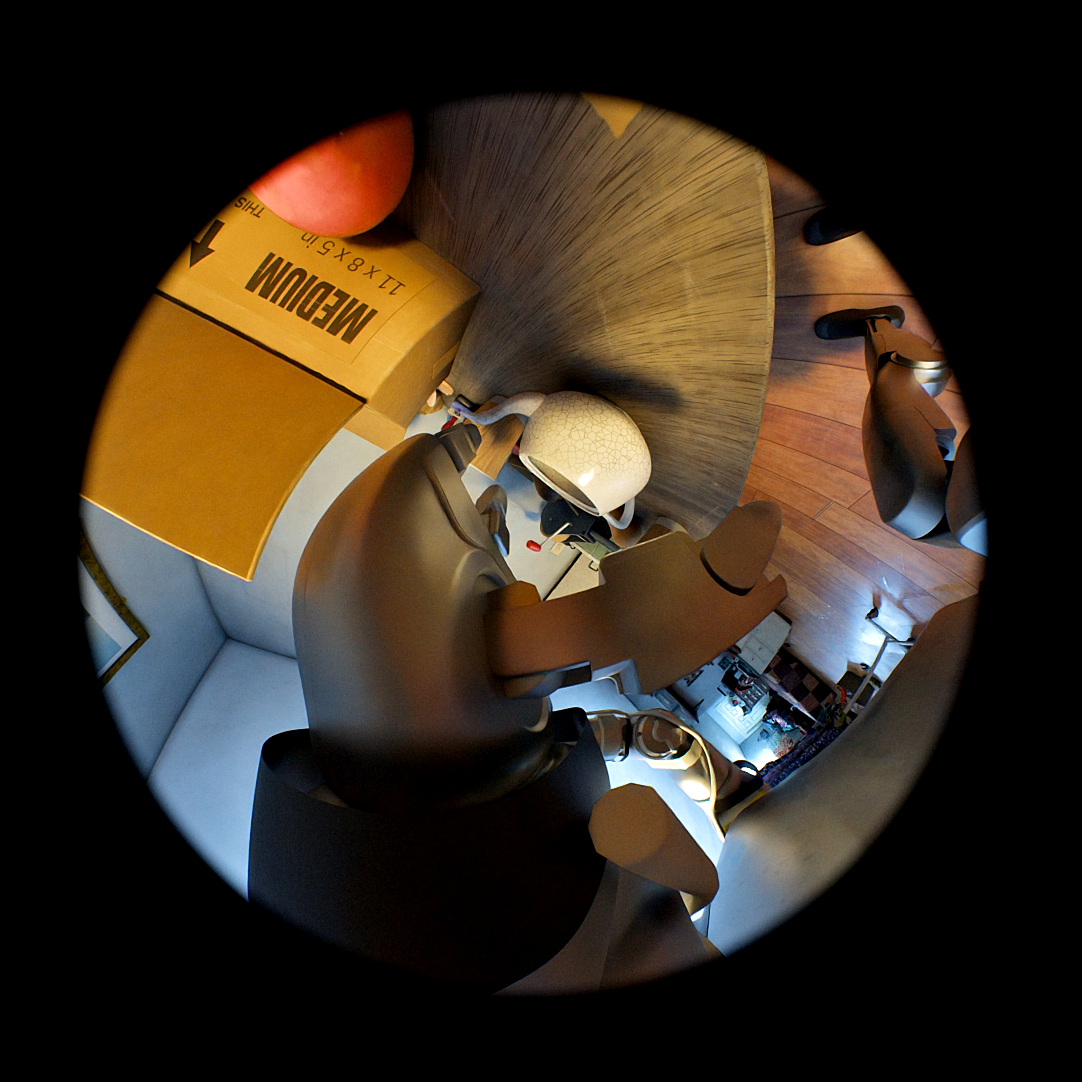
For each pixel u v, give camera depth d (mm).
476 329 85
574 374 105
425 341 58
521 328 74
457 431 72
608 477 118
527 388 161
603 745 110
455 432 70
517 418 222
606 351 67
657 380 65
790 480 280
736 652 1062
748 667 855
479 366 149
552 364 105
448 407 391
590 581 910
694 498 139
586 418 101
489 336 91
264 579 207
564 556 999
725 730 1631
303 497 262
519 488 677
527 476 628
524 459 176
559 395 109
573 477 122
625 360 66
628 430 99
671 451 114
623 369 74
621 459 109
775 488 390
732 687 927
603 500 134
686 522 190
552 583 1067
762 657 753
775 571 671
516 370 134
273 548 222
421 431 410
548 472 210
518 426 232
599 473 117
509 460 563
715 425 59
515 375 144
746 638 967
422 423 399
